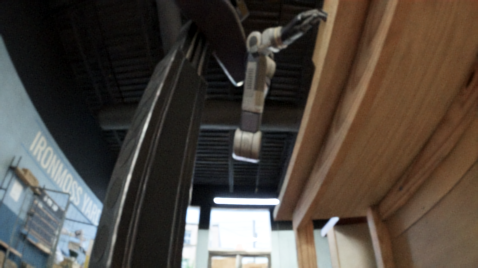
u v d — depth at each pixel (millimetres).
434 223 578
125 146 431
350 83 453
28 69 2412
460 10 257
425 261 594
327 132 602
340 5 346
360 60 398
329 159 587
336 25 379
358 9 344
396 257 795
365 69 382
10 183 2153
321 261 5725
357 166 729
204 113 3691
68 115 3850
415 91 467
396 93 483
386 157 688
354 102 439
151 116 431
